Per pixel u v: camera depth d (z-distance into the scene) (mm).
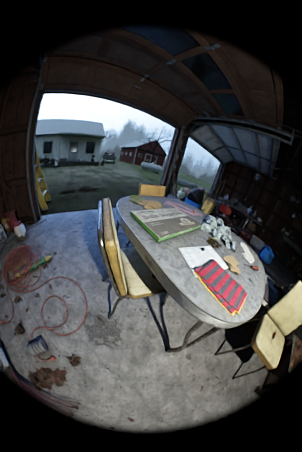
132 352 550
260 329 374
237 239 822
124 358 496
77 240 1402
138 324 766
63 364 301
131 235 572
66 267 1024
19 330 305
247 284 398
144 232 586
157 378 378
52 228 1431
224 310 284
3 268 577
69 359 349
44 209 1680
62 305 695
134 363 473
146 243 516
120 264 400
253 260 591
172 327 780
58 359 316
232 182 4068
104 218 432
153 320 820
